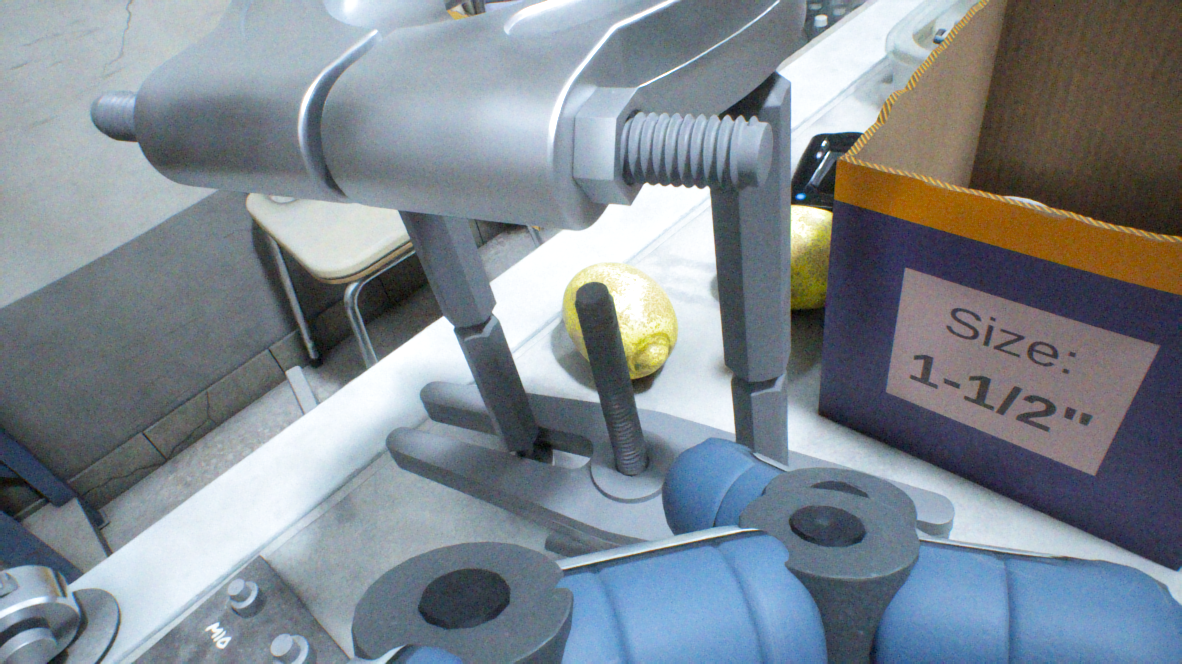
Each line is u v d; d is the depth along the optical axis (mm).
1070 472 389
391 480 509
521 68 132
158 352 1563
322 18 171
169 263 1504
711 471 110
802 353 529
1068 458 384
